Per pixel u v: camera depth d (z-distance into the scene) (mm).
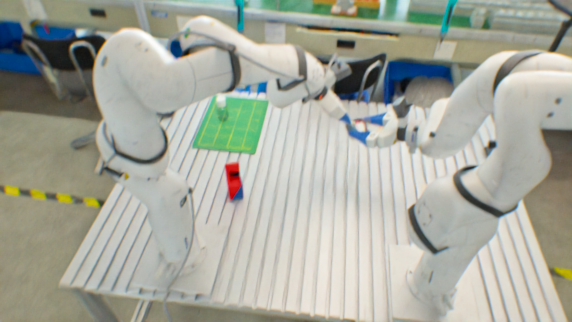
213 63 628
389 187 1247
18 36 3162
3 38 3090
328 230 1130
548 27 1826
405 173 1290
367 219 1159
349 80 1599
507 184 645
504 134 594
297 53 816
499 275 1043
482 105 743
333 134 1416
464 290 1000
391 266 1042
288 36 2050
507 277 1039
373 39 1916
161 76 589
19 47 3050
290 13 1964
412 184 1257
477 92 729
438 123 929
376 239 1112
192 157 1324
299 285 1026
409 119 1481
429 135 871
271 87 906
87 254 1073
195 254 1023
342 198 1213
